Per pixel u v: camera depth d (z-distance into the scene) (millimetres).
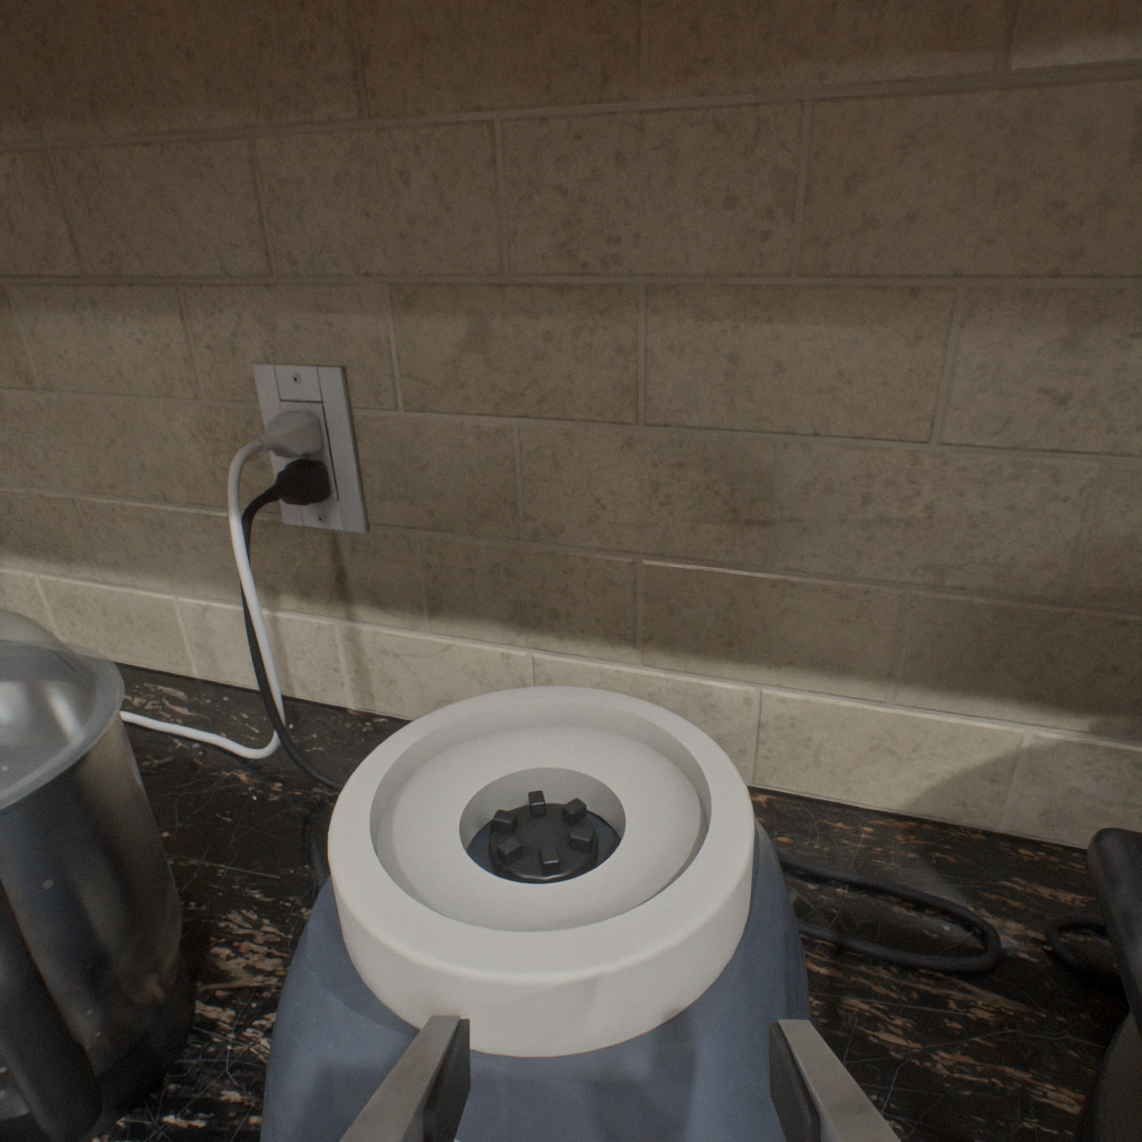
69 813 302
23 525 688
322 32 428
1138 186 346
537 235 438
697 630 514
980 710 474
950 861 487
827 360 417
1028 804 490
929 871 480
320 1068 252
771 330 420
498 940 229
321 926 276
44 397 614
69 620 725
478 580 553
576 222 428
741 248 407
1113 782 466
